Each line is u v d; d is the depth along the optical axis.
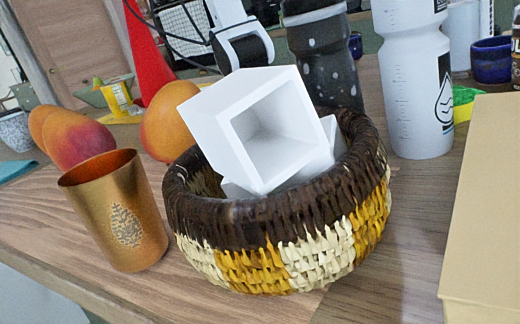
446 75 0.395
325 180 0.248
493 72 0.557
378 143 0.292
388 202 0.310
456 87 0.534
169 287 0.346
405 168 0.427
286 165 0.278
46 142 0.648
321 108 0.372
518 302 0.191
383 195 0.289
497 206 0.260
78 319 1.678
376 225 0.286
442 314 0.248
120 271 0.372
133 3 0.964
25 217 0.598
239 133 0.354
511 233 0.234
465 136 0.458
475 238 0.238
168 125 0.559
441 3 0.365
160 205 0.507
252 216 0.245
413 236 0.322
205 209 0.262
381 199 0.283
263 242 0.248
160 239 0.377
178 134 0.565
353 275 0.300
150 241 0.365
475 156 0.325
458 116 0.491
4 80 6.452
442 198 0.359
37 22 3.487
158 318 0.315
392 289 0.277
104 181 0.323
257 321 0.283
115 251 0.354
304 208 0.243
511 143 0.329
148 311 0.326
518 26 0.479
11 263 0.523
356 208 0.260
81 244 0.466
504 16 1.657
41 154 0.967
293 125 0.304
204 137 0.303
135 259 0.361
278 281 0.270
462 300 0.201
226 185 0.320
